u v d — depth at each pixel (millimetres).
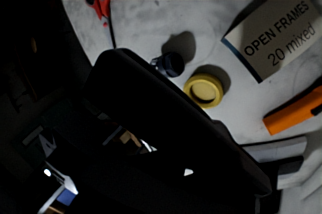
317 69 76
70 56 1852
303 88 107
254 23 82
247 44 101
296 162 146
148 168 98
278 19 63
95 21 206
